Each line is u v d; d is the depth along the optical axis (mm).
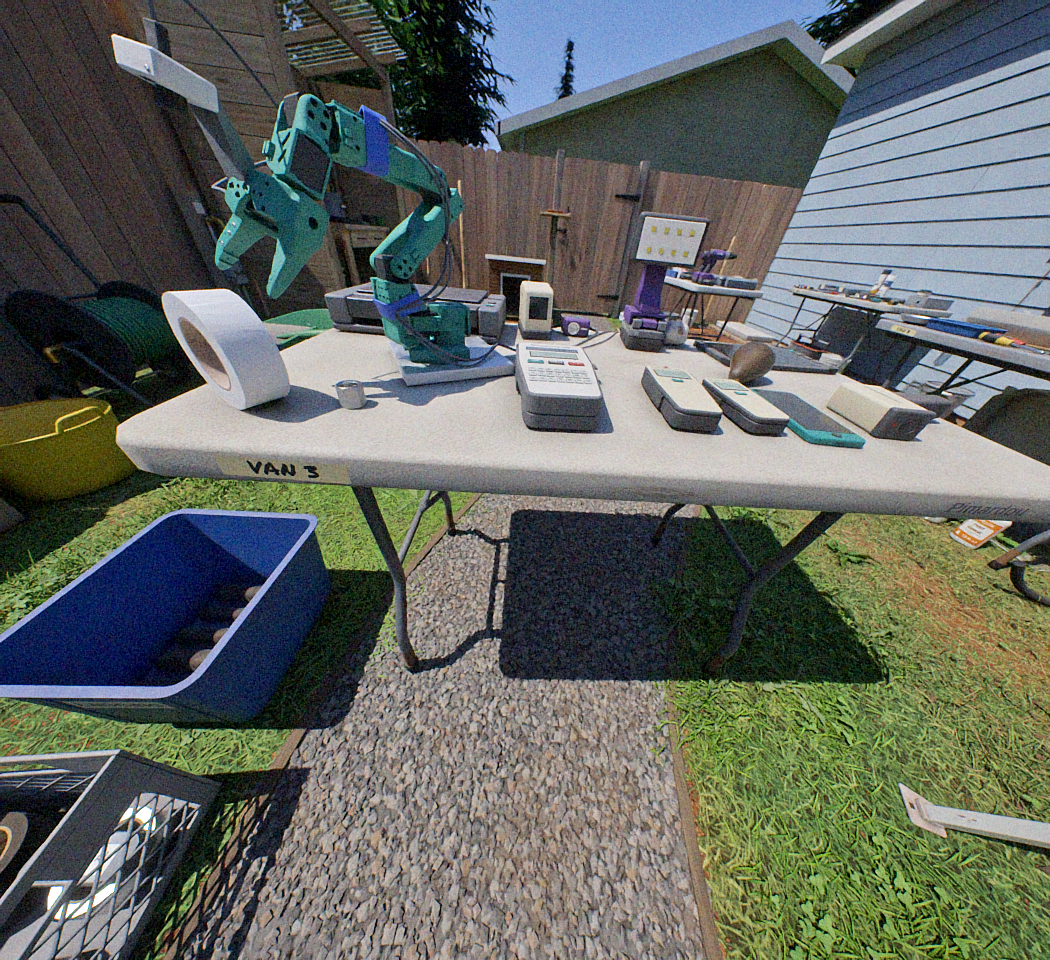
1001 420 1574
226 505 1151
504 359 492
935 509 346
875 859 593
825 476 328
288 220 278
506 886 530
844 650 917
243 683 614
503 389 439
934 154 2776
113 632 658
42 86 1449
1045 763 738
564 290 4665
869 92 3363
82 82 1573
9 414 1106
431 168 330
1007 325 1341
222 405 336
